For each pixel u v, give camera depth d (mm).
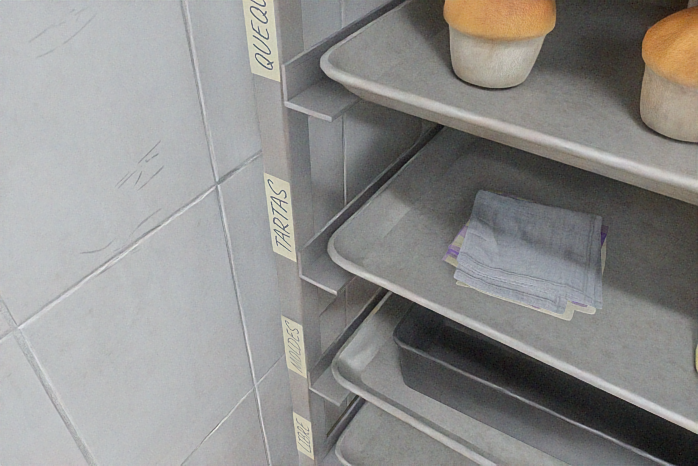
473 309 438
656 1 481
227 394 688
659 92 316
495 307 439
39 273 411
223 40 476
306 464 679
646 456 429
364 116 720
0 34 332
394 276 464
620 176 292
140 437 577
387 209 513
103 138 414
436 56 412
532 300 433
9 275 392
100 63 391
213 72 480
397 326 520
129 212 459
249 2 340
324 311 832
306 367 550
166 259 515
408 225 509
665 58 302
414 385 546
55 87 371
